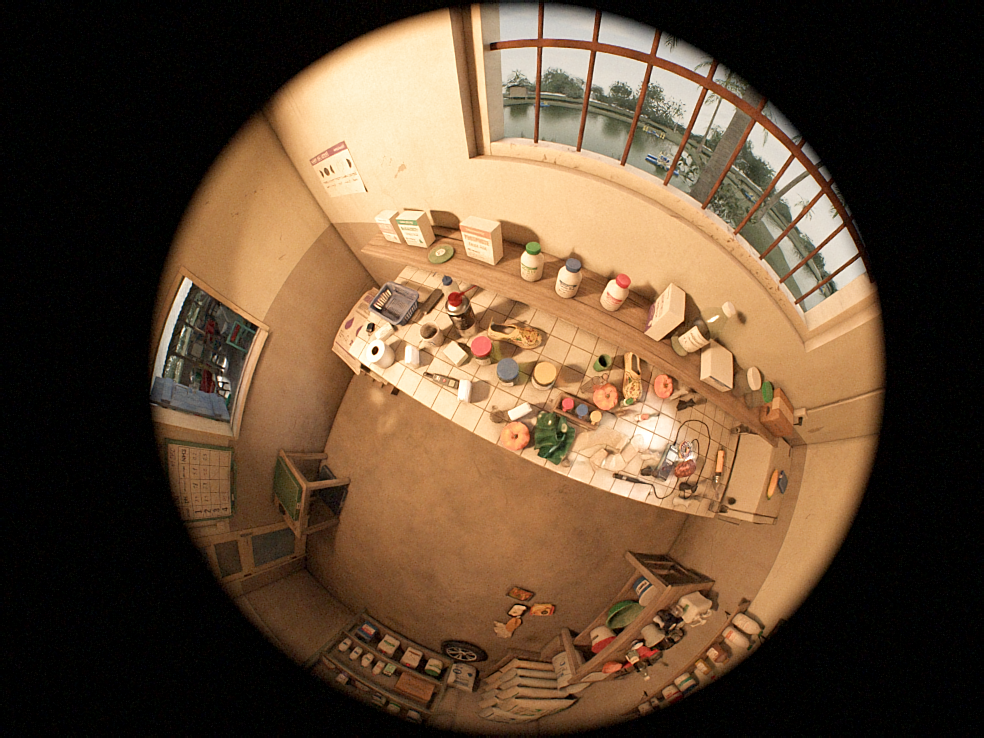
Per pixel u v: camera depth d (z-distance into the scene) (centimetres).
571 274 50.3
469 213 59.0
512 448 76.5
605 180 34.3
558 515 145.0
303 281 87.5
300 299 91.2
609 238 47.6
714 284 38.4
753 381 39.9
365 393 172.3
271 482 81.1
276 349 82.9
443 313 97.2
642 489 74.4
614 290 50.3
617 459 78.4
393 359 90.2
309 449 133.1
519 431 76.9
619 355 91.1
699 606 36.1
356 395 171.6
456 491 150.8
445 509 146.0
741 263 29.4
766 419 42.4
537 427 82.5
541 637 96.7
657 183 29.3
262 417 76.6
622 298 50.8
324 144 25.2
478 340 80.8
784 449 50.4
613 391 81.0
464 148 34.5
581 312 57.4
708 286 40.4
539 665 64.5
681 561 100.5
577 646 77.2
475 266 62.2
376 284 160.0
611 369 89.3
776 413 37.6
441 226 69.3
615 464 77.9
